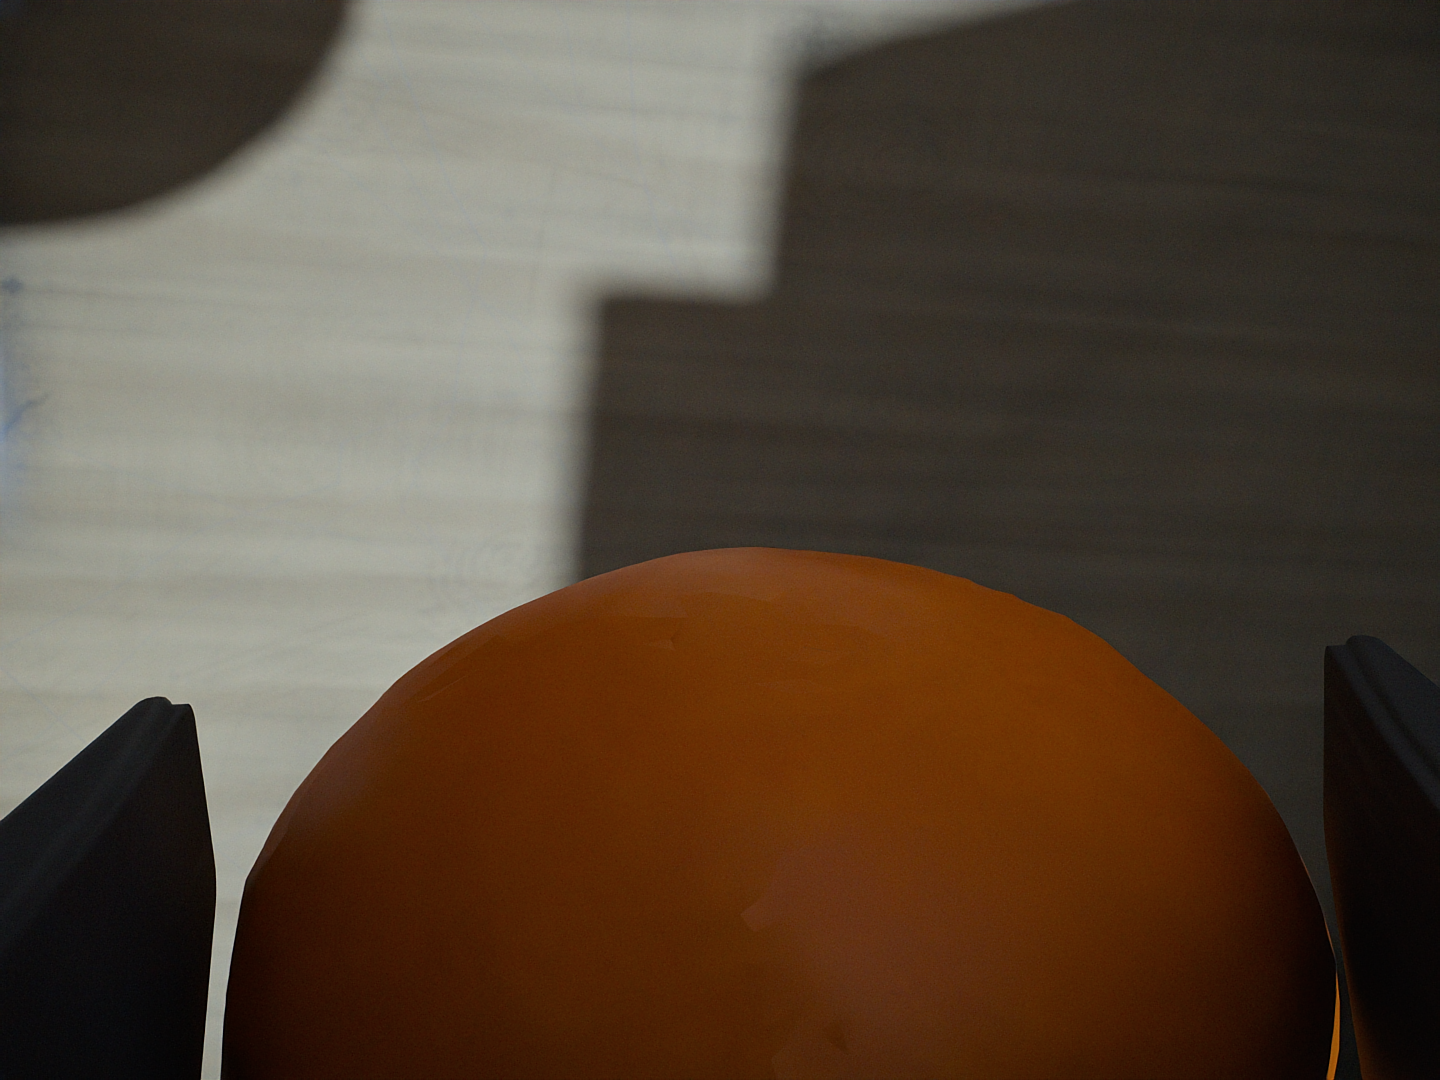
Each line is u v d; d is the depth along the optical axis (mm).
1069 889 120
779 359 208
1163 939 121
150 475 208
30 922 112
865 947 115
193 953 136
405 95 191
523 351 205
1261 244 206
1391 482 221
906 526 219
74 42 186
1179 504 220
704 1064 113
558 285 202
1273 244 206
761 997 114
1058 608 226
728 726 121
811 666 124
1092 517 220
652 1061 114
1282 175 203
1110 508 220
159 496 209
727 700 122
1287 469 220
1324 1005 130
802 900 116
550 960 117
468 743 125
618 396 208
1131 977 120
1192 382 213
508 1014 117
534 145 195
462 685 129
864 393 211
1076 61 195
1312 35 196
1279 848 132
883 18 192
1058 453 216
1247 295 209
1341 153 202
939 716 123
